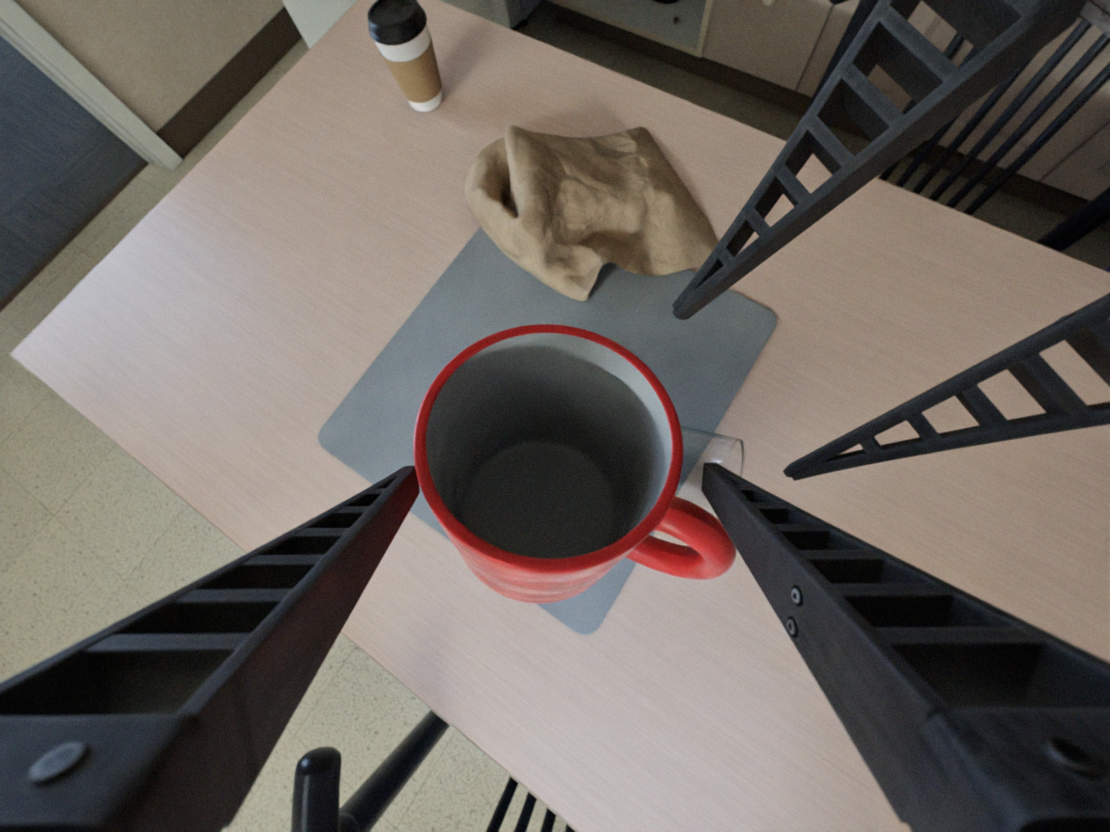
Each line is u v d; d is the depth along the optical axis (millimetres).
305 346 522
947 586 82
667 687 399
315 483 476
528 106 595
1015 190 1294
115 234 1530
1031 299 470
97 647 70
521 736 398
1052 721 56
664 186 514
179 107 1526
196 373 523
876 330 474
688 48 1364
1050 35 103
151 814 51
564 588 155
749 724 387
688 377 473
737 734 386
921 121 108
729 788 376
